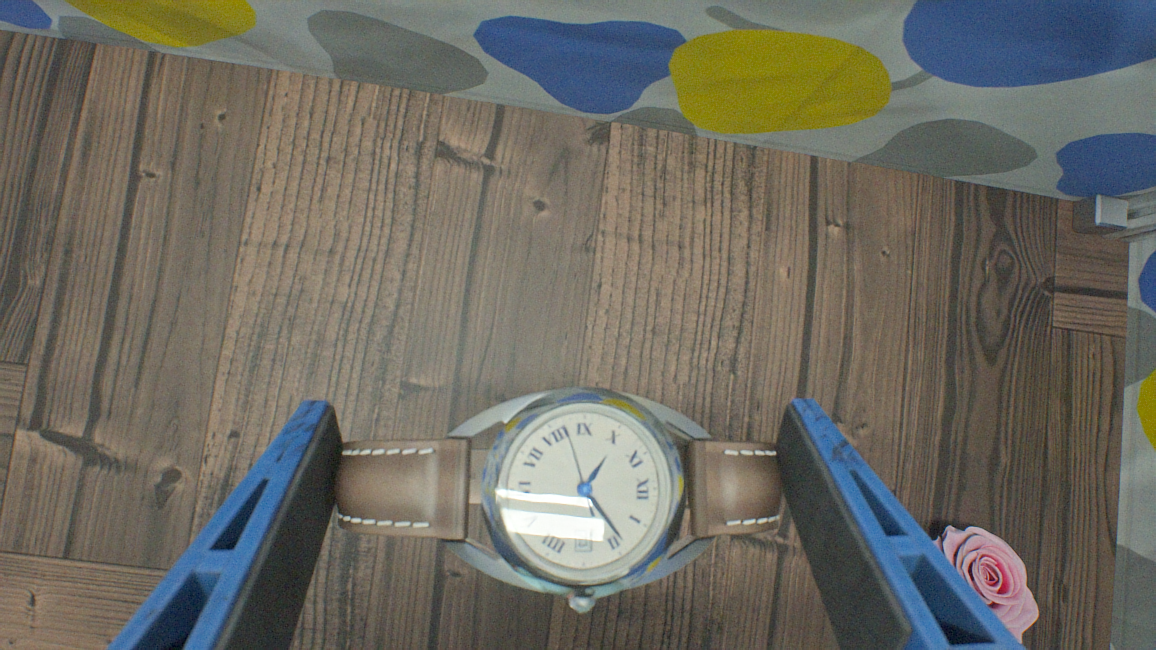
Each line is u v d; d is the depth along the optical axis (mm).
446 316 315
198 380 300
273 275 308
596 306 324
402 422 309
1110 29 206
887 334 339
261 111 314
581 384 319
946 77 250
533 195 325
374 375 309
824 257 339
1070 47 219
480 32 260
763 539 323
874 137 312
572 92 304
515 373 316
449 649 302
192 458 297
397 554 303
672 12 230
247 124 312
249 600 72
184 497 295
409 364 311
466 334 315
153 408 297
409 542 304
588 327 322
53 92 304
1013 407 344
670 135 335
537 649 306
